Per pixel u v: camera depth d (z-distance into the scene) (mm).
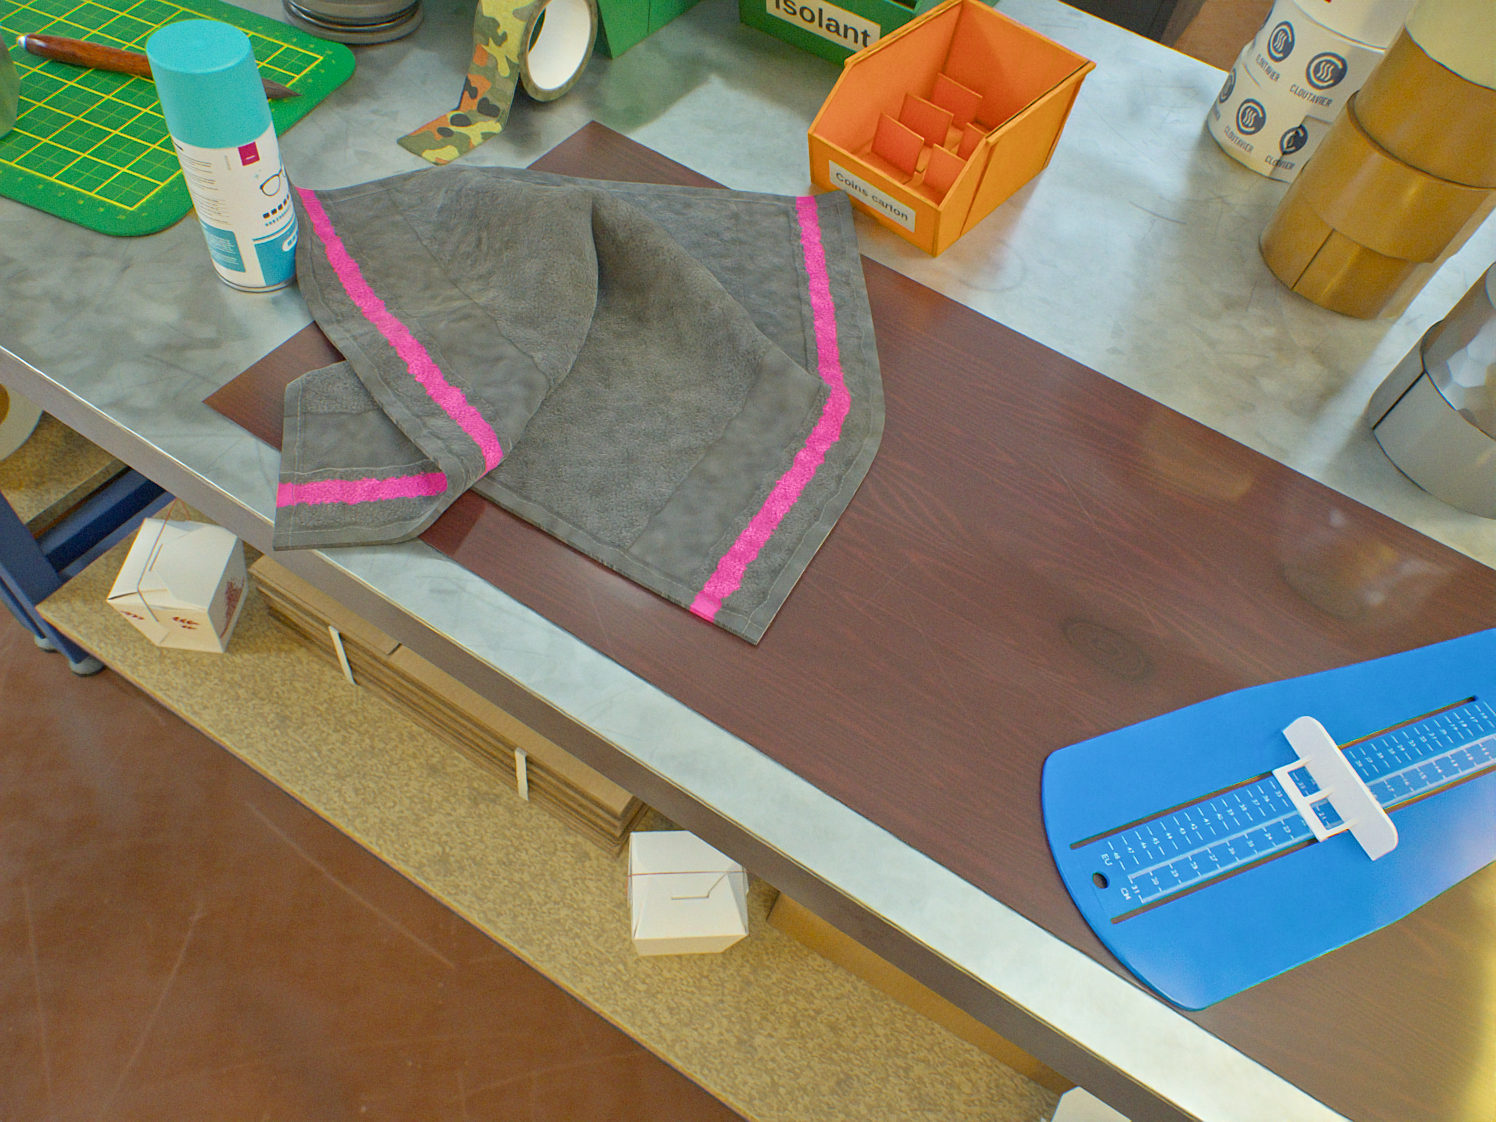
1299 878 441
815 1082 1022
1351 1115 392
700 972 1066
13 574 1148
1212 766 466
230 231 526
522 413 511
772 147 699
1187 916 425
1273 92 726
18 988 1124
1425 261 636
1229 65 2678
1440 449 578
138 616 1120
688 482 518
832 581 500
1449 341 564
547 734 473
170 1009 1133
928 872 425
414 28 716
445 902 1085
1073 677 487
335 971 1176
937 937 411
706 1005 1048
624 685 455
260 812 1266
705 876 1003
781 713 456
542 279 547
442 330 537
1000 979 405
